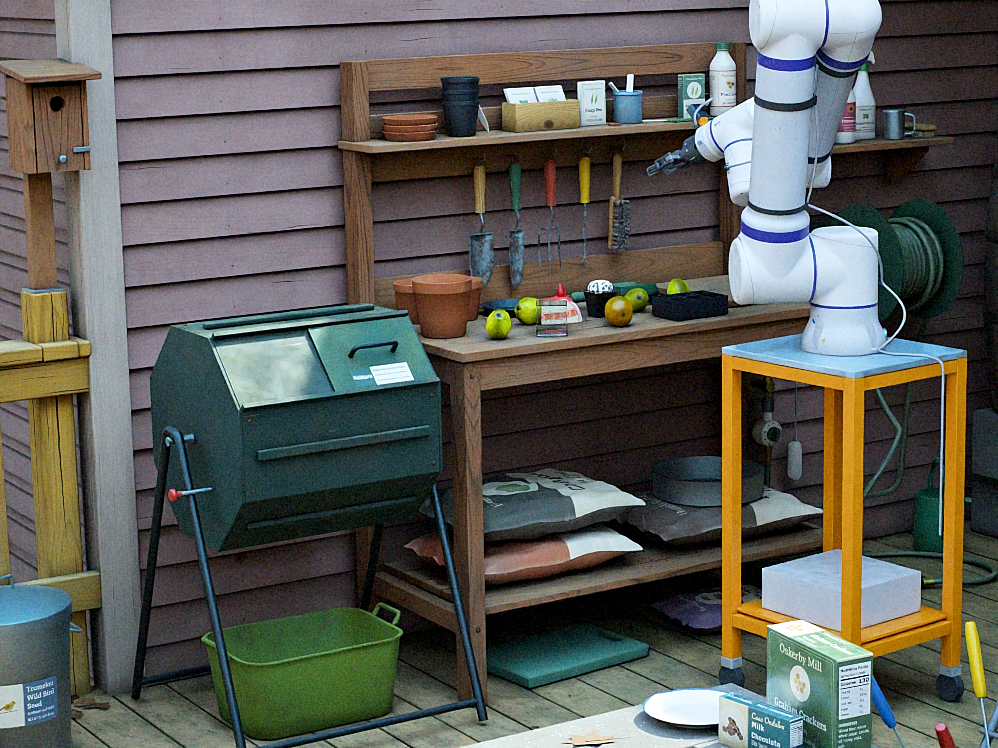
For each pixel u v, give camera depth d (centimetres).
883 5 656.7
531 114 577.0
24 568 604.0
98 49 528.3
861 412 502.4
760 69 497.2
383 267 580.7
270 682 516.5
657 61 608.8
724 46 609.3
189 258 550.8
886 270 623.7
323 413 501.0
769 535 600.1
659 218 624.3
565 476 582.3
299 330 510.2
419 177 574.4
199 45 543.6
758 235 510.8
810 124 503.8
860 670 327.1
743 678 545.8
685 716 350.7
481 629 538.8
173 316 550.3
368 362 511.0
